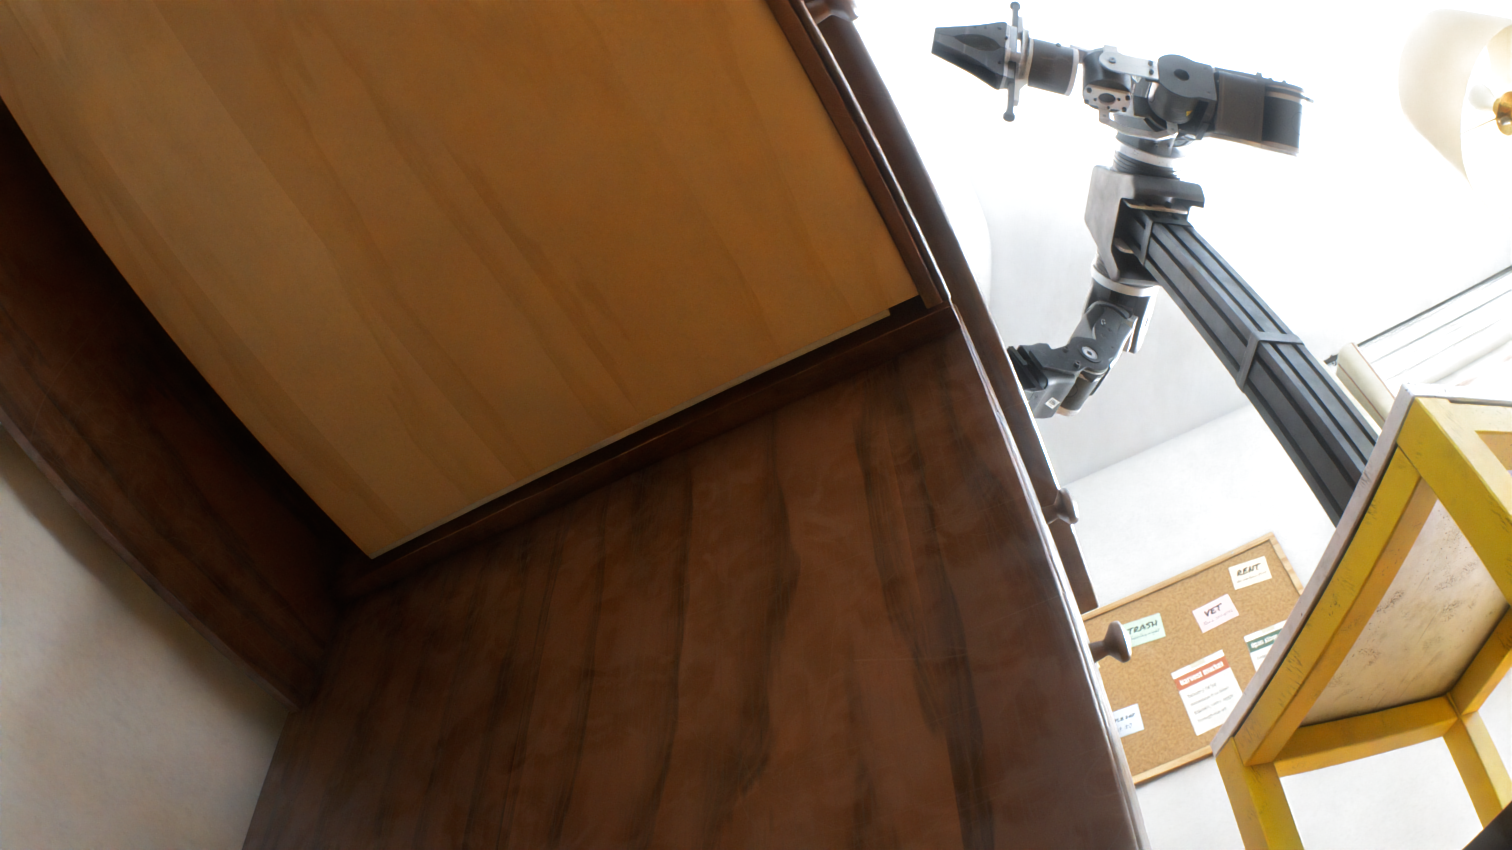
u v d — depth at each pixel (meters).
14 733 0.428
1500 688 1.294
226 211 0.518
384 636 0.672
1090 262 2.388
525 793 0.462
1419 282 2.086
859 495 0.511
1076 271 2.402
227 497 0.667
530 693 0.526
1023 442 0.735
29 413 0.483
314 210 0.524
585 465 0.661
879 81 0.549
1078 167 2.308
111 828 0.476
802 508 0.528
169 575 0.576
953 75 2.158
